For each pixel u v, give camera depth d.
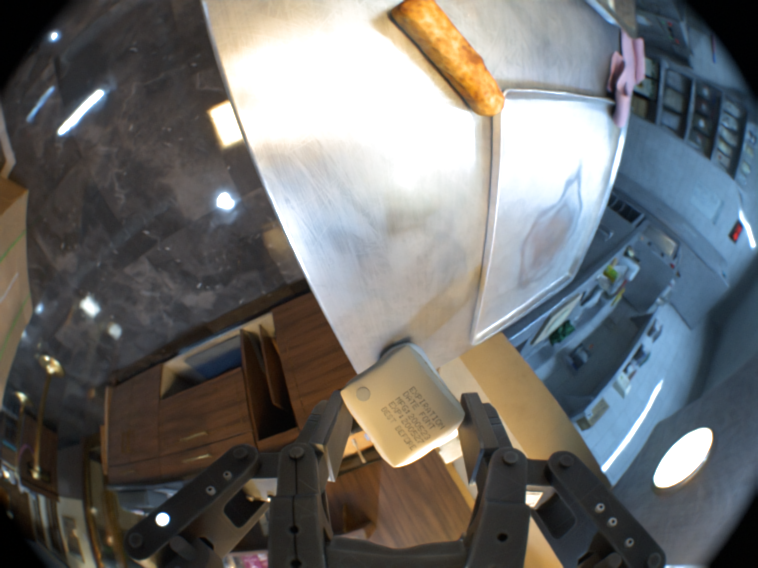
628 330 1.364
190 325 1.252
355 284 0.235
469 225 0.244
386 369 0.096
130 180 0.627
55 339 0.679
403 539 0.875
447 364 0.594
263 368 1.163
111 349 1.018
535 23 0.096
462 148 0.177
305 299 1.351
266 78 0.095
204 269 1.088
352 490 1.099
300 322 1.250
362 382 0.095
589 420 0.939
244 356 1.183
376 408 0.090
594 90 0.162
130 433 0.864
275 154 0.130
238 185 0.914
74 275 0.645
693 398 0.740
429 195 0.199
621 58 0.108
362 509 1.019
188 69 0.475
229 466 0.057
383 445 0.083
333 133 0.135
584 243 0.405
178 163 0.714
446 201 0.211
